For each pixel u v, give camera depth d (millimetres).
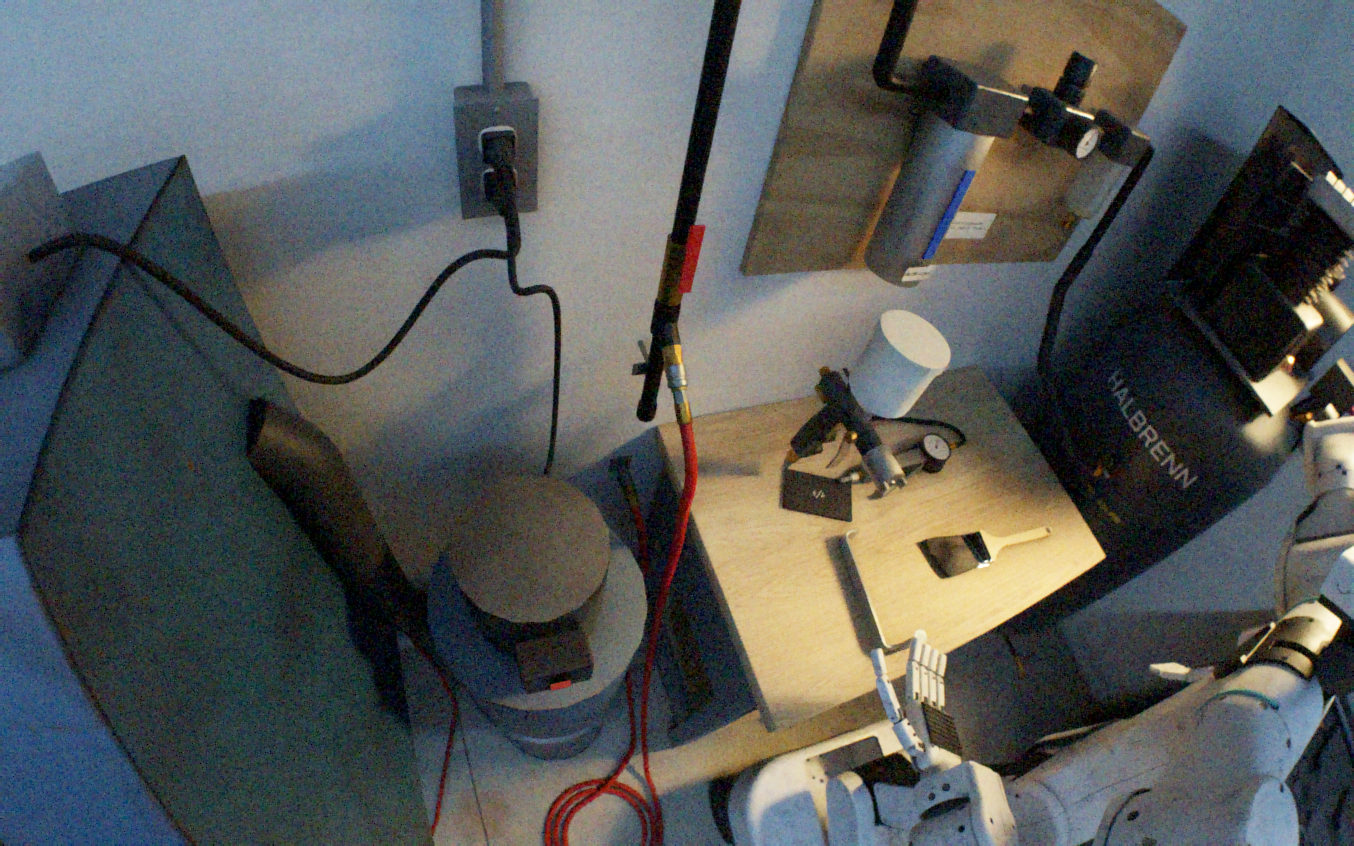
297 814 297
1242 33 533
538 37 427
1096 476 993
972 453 1004
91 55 277
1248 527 1009
